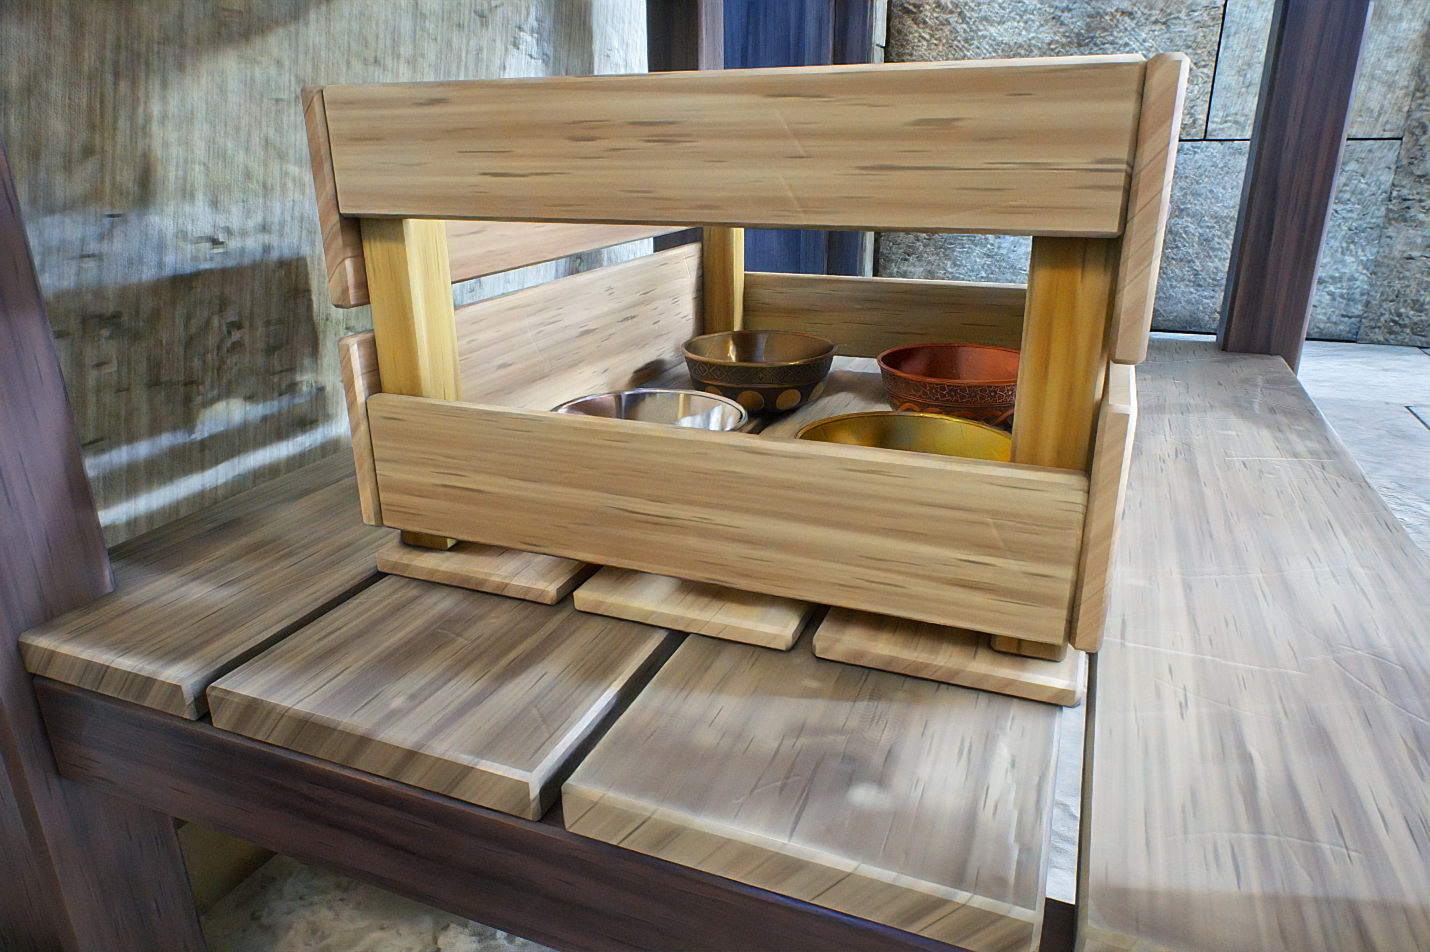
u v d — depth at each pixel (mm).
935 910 241
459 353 443
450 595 394
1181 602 381
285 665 343
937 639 336
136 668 344
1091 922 228
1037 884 240
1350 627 360
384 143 343
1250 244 772
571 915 295
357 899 549
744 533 338
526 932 306
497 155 327
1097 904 233
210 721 342
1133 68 247
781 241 2120
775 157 291
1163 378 721
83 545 388
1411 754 287
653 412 511
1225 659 340
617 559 363
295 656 349
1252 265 777
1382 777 277
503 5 798
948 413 533
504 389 481
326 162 356
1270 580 399
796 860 253
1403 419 1420
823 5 1920
